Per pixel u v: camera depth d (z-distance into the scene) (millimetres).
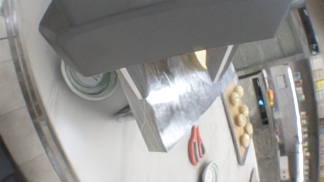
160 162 309
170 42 59
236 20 54
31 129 776
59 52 60
